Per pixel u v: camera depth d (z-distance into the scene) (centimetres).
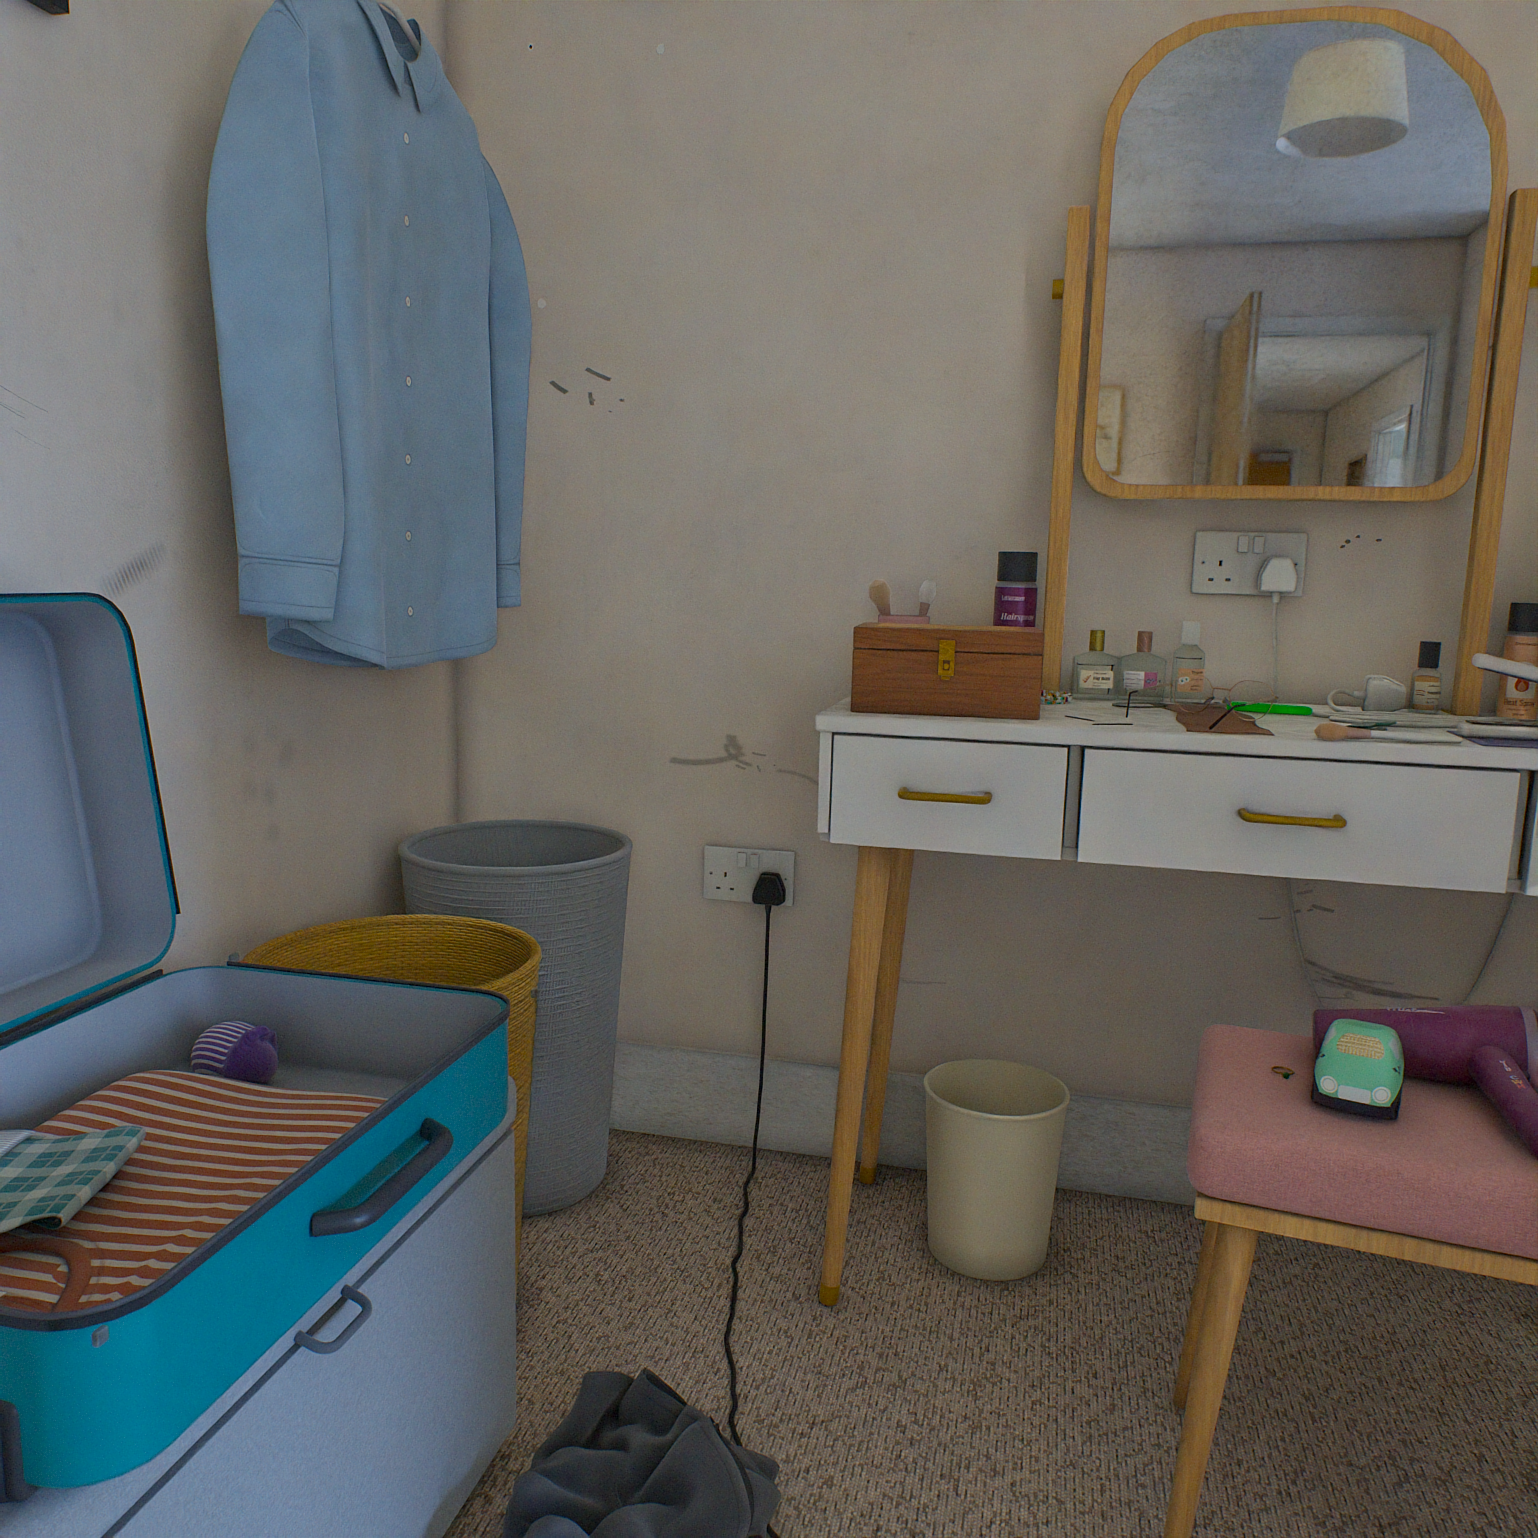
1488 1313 159.9
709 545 188.5
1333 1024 114.7
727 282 181.9
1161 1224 179.9
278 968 118.6
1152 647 176.0
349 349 132.6
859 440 181.0
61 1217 80.9
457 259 158.9
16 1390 65.0
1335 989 177.3
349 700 171.5
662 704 194.1
